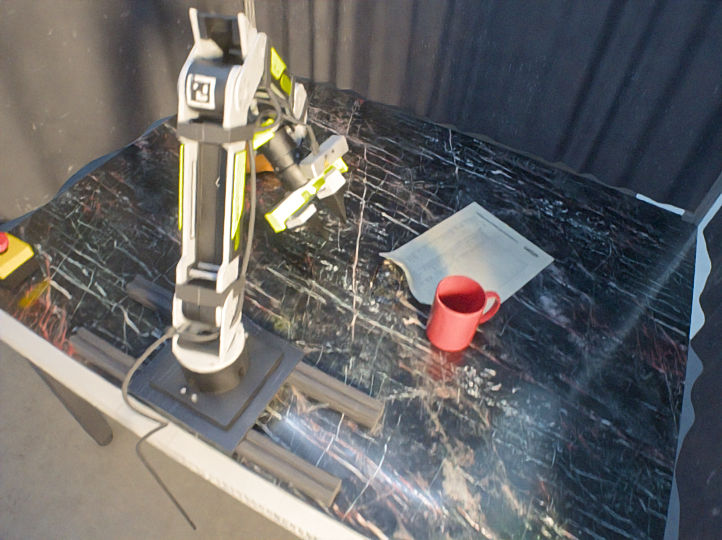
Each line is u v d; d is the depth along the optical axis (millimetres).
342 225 1004
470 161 1176
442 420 745
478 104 1196
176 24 1128
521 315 885
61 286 857
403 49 1200
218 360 644
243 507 1337
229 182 571
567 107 1091
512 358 824
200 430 671
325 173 867
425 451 711
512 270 954
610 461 715
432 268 943
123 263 901
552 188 1132
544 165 1189
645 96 994
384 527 639
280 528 1309
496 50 1091
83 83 974
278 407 741
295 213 814
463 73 1169
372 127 1241
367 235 990
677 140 1021
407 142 1209
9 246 838
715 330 806
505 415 756
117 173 1066
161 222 976
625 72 985
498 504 667
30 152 915
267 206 1026
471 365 811
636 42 938
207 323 630
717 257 984
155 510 1311
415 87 1246
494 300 837
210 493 1355
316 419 733
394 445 714
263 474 674
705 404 749
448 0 1073
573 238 1027
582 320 886
